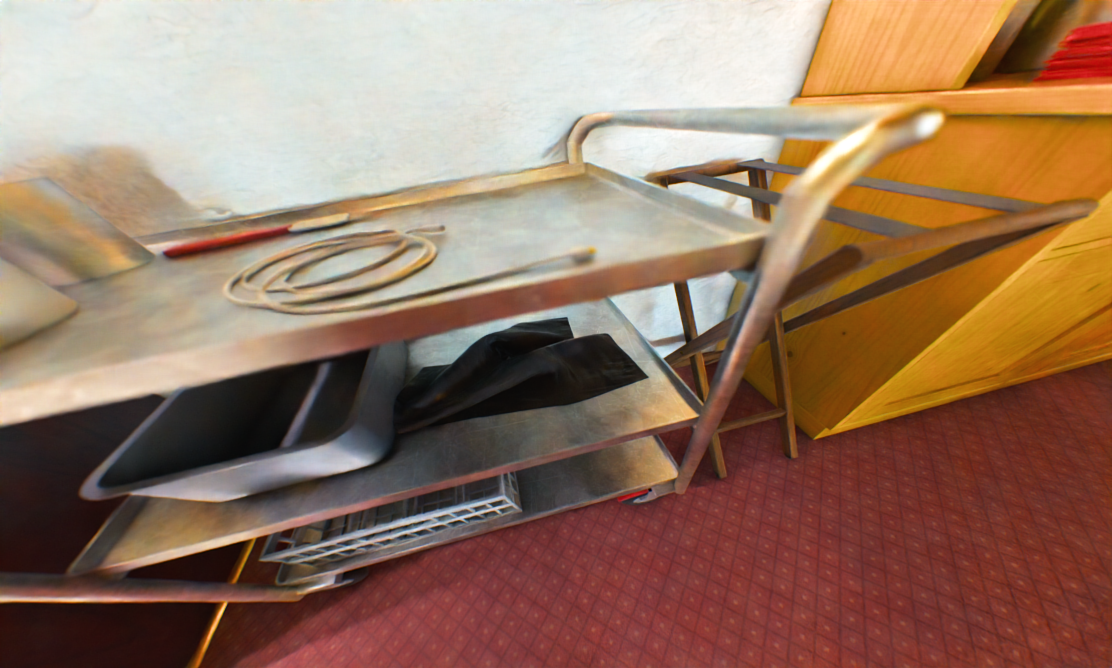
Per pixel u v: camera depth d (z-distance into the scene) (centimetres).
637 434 43.7
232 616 70.3
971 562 63.1
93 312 30.6
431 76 46.2
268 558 52.7
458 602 67.6
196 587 45.9
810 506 74.4
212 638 67.6
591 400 50.9
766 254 21.8
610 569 69.1
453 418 51.1
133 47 38.4
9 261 35.8
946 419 87.5
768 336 77.5
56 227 35.8
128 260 40.8
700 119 33.0
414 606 67.9
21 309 27.5
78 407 19.9
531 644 61.0
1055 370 91.7
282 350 20.1
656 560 69.5
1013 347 66.9
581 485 68.7
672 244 27.4
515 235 34.1
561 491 68.1
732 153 64.8
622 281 22.3
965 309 47.7
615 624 61.9
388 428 47.7
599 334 61.8
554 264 27.0
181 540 40.4
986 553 63.9
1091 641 53.3
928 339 53.5
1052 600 57.6
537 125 53.6
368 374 44.9
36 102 39.8
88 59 38.3
